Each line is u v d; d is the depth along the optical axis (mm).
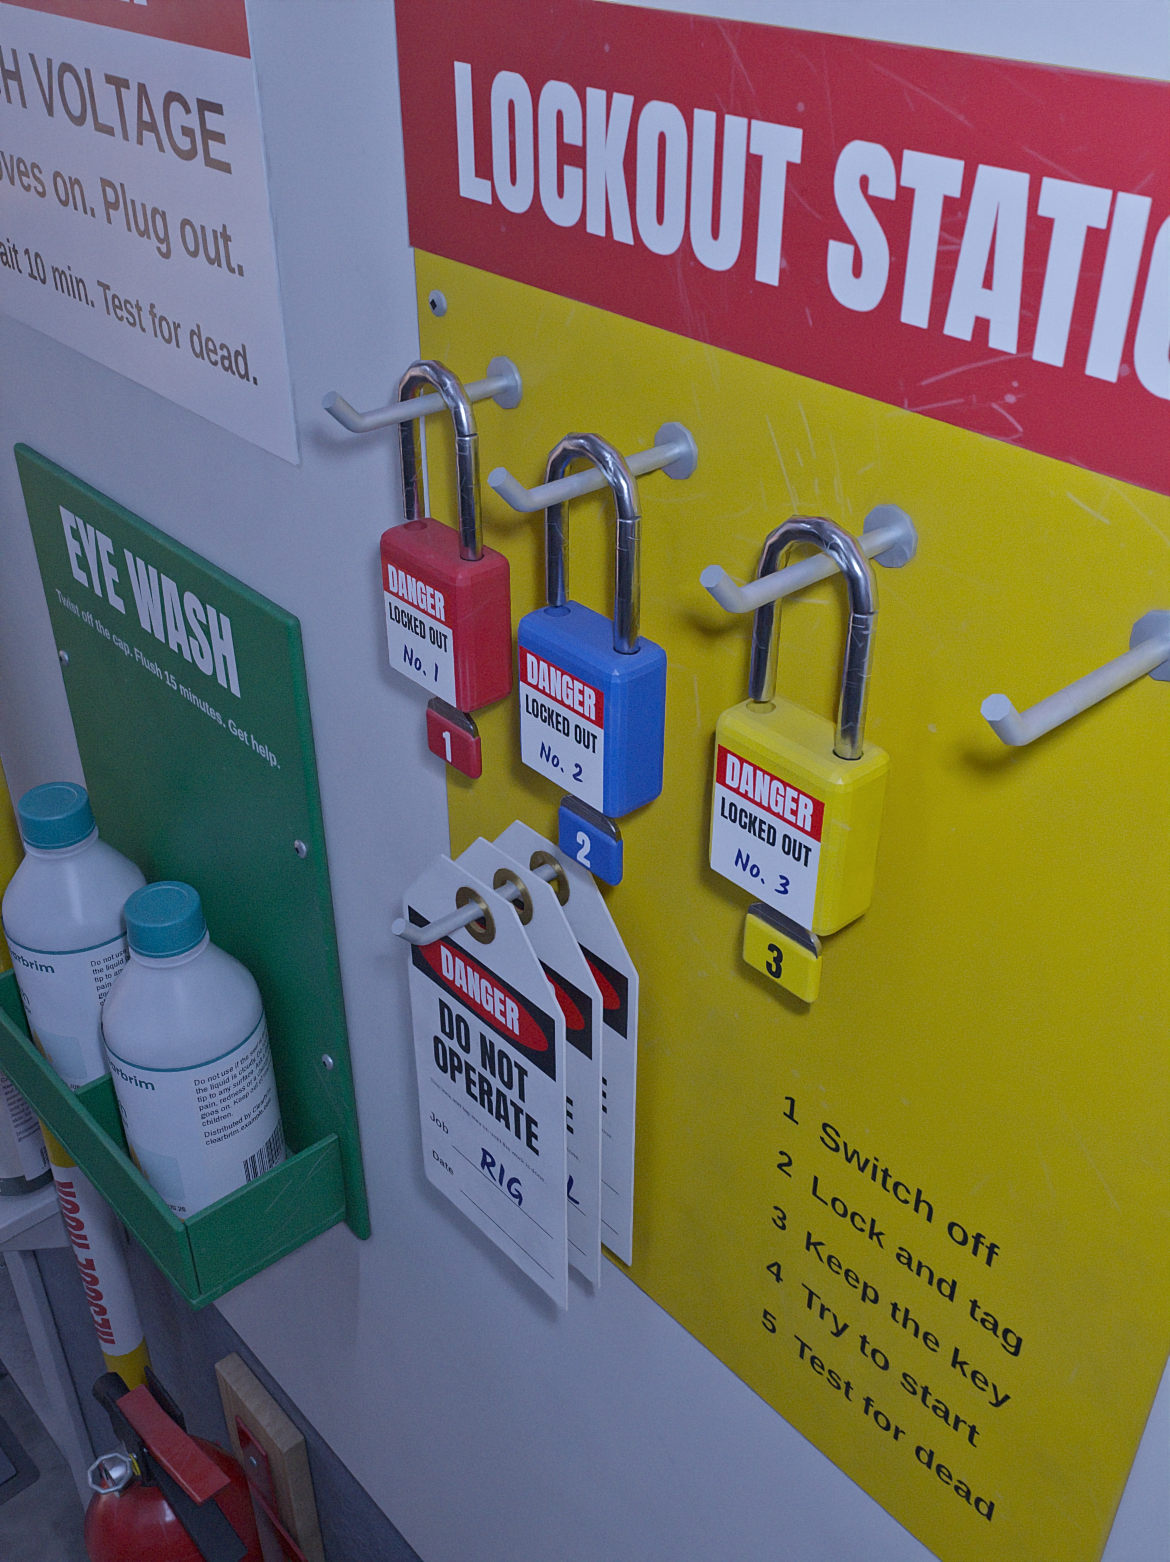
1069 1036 334
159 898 640
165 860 733
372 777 549
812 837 324
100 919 708
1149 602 280
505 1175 491
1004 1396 398
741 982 419
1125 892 308
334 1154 696
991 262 278
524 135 359
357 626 516
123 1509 986
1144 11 244
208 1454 1023
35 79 543
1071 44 255
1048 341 275
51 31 521
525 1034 445
